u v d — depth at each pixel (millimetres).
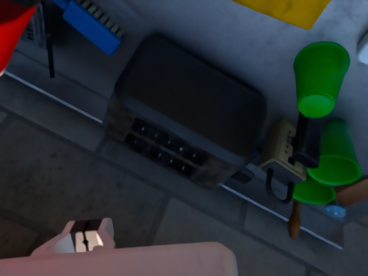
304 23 498
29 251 622
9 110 746
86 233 227
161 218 748
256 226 829
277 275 784
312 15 486
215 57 603
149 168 799
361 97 570
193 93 558
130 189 753
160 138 569
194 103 549
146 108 513
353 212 822
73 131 773
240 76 617
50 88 759
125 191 747
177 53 587
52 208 672
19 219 643
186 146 584
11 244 614
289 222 712
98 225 232
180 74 567
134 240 700
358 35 494
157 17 580
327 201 652
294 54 548
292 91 605
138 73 534
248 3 503
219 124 548
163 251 185
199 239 755
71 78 788
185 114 531
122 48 662
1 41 228
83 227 232
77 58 728
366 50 474
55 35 698
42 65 782
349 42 505
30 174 690
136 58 552
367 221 978
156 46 575
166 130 525
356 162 554
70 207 686
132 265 178
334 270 850
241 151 539
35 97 782
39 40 704
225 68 614
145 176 784
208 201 814
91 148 768
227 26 549
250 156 547
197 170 585
